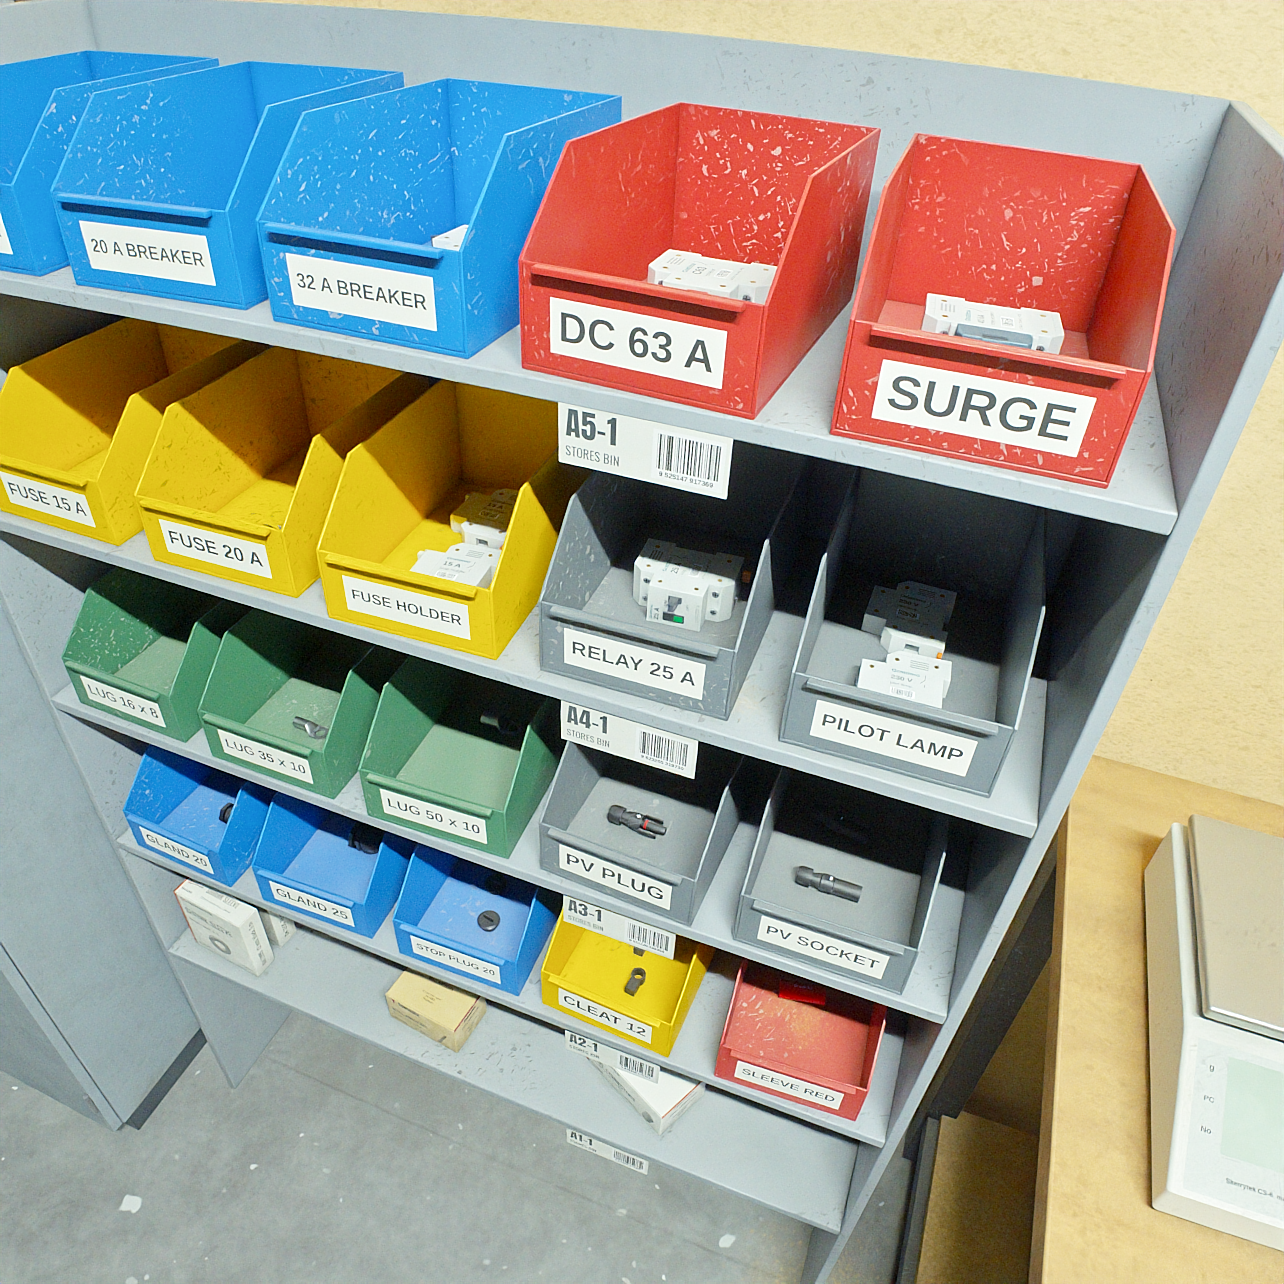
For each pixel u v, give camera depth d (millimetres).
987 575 812
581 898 870
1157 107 614
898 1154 1558
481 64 757
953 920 857
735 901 863
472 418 899
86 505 819
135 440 823
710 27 795
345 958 1335
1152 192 536
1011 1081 1487
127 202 612
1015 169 625
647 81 721
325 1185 1476
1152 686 1003
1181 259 639
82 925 1294
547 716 901
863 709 639
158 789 1179
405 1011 1235
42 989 1249
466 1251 1413
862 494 809
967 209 650
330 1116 1563
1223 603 923
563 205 564
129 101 672
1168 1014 735
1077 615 696
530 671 730
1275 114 688
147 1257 1374
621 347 544
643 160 649
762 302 612
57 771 1188
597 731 729
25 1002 1228
